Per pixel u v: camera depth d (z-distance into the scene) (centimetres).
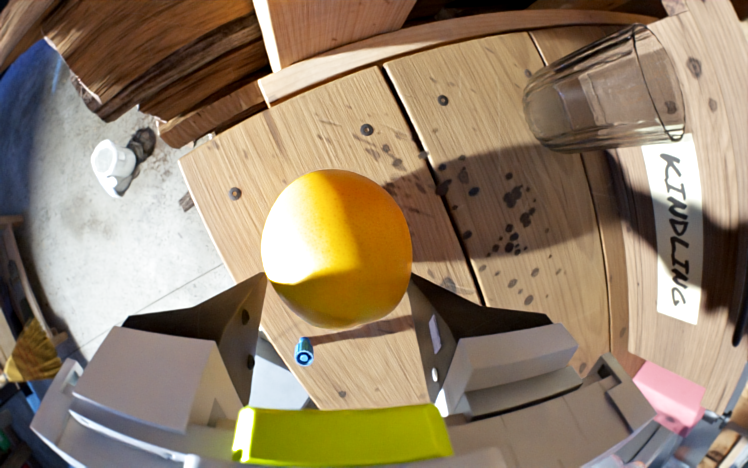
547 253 19.1
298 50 14.6
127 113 76.4
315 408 102.8
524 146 17.8
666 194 15.0
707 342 12.4
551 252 19.2
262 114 14.4
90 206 76.1
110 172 67.5
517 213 18.2
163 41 11.5
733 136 6.7
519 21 18.7
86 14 6.4
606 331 22.2
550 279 19.4
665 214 15.6
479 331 8.0
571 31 18.1
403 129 16.0
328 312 9.8
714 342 11.5
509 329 8.0
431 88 16.1
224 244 14.6
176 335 6.6
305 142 15.0
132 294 83.6
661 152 14.1
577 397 6.3
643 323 21.0
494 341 7.3
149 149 80.6
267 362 65.3
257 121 14.3
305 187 10.5
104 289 80.2
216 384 6.2
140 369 5.0
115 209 79.3
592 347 21.9
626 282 22.2
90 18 6.8
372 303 10.0
